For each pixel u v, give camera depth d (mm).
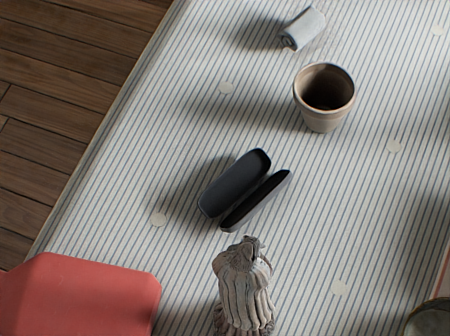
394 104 1612
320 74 1549
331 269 1481
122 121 1600
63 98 2290
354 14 1701
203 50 1664
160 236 1509
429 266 1478
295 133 1584
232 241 1499
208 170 1555
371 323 1438
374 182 1546
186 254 1490
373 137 1586
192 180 1547
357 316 1444
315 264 1483
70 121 2260
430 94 1621
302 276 1475
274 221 1515
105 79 2314
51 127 2254
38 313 1389
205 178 1548
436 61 1653
